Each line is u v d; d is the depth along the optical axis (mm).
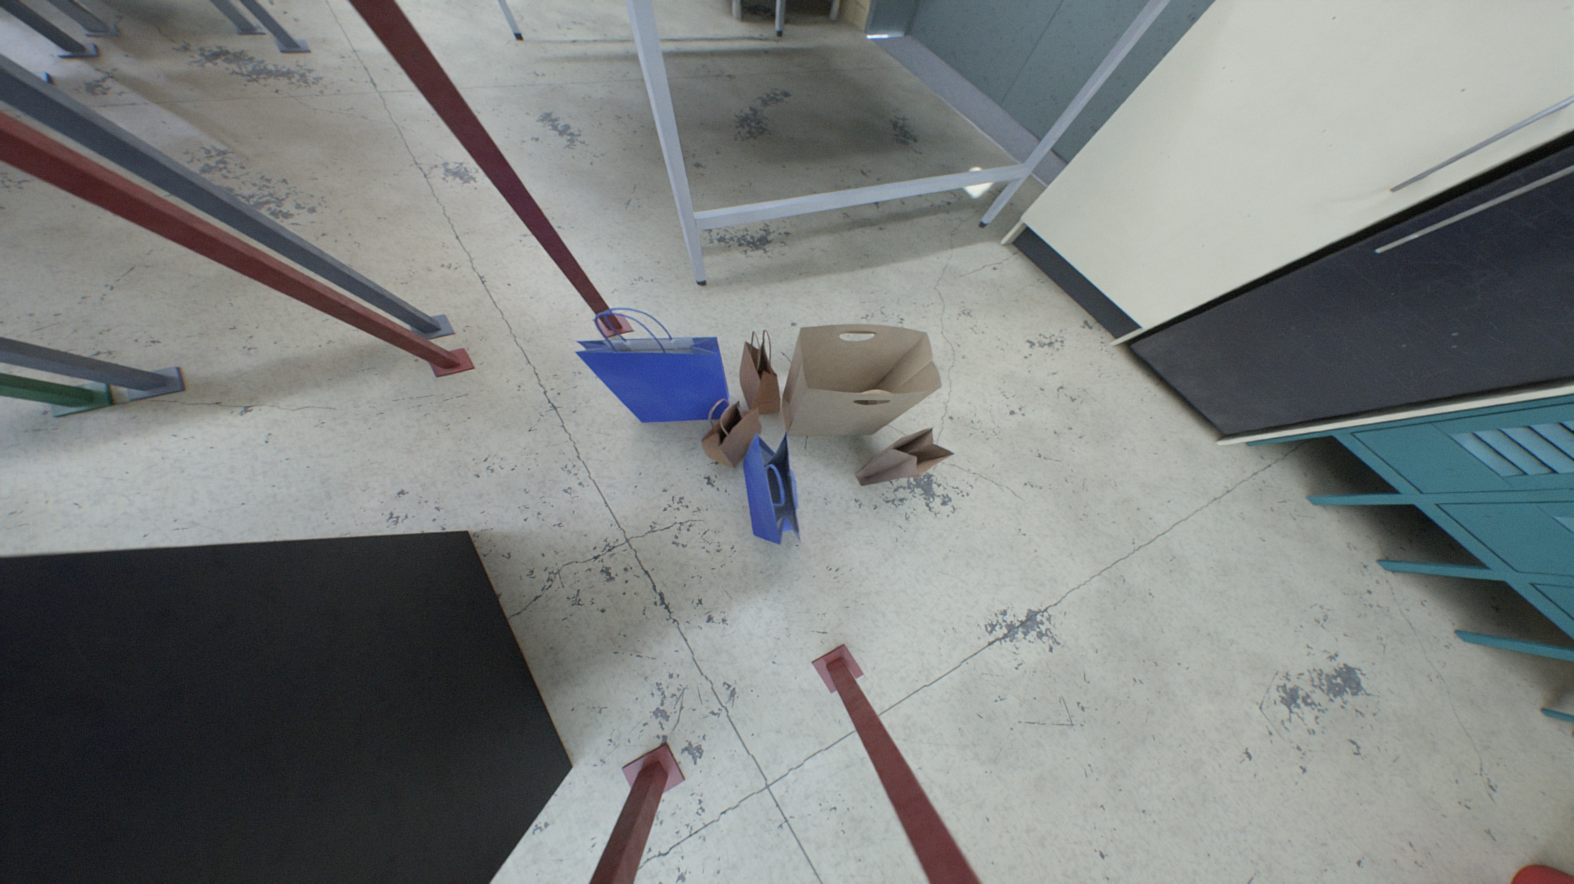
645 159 1081
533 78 1147
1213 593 815
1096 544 819
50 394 596
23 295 687
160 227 384
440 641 481
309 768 312
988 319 1038
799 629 666
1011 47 1360
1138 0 1064
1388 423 775
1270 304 756
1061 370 1004
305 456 655
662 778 543
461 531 631
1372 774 717
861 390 839
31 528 562
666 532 695
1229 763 686
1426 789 721
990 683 678
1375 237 616
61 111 354
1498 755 770
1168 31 1051
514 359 783
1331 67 568
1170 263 851
